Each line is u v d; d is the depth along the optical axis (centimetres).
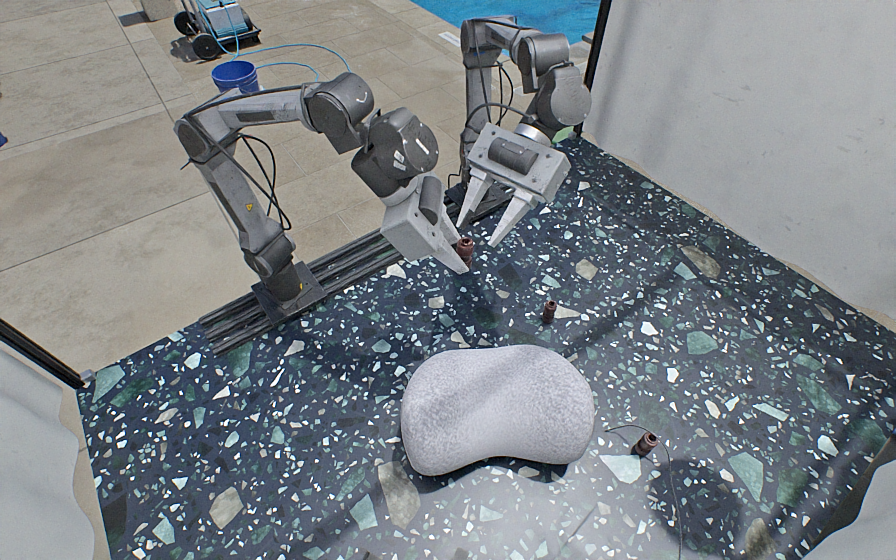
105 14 421.4
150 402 85.1
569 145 136.5
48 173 266.8
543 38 62.0
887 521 59.5
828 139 87.7
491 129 67.5
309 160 271.8
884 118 79.5
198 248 226.2
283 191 253.6
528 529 71.1
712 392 85.5
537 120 63.2
